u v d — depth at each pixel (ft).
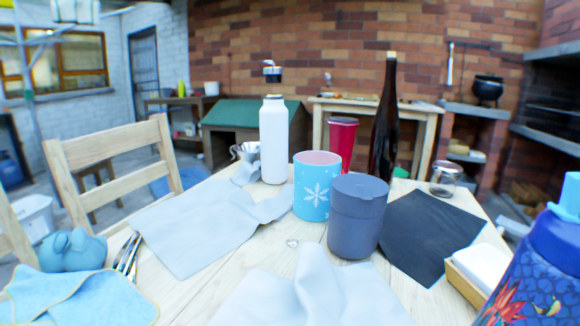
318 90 8.474
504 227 4.326
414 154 7.615
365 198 0.989
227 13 8.611
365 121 8.234
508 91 5.976
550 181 5.731
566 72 4.683
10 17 5.974
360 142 8.559
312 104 8.759
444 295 0.894
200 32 9.335
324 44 7.805
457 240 1.254
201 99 8.620
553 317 0.326
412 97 7.340
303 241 1.336
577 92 4.664
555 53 3.971
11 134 6.876
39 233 4.092
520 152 6.001
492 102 6.311
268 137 1.904
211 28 9.109
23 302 0.695
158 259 1.133
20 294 0.714
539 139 4.625
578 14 3.190
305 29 7.838
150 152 11.304
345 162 2.051
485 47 5.823
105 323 0.686
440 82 6.811
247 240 1.338
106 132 1.788
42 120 8.132
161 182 6.362
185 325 0.787
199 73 10.082
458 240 1.253
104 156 1.781
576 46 3.306
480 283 0.772
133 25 10.573
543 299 0.345
